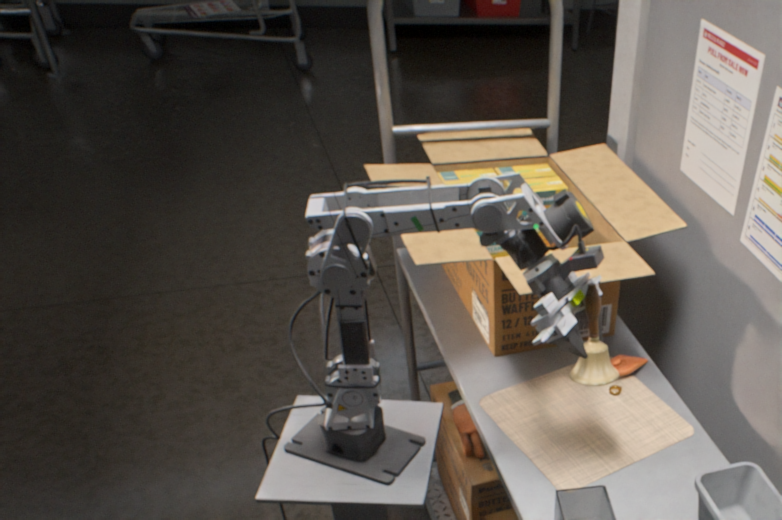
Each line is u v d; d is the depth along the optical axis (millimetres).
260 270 3390
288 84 4939
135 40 5156
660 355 1863
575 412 1454
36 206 3537
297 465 1345
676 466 1383
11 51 4770
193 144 4175
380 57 1524
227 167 4035
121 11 5228
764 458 1541
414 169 1606
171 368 2858
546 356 1571
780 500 1225
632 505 1300
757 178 1357
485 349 1562
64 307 3037
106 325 2989
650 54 1595
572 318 1208
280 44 5442
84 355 2850
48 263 3233
